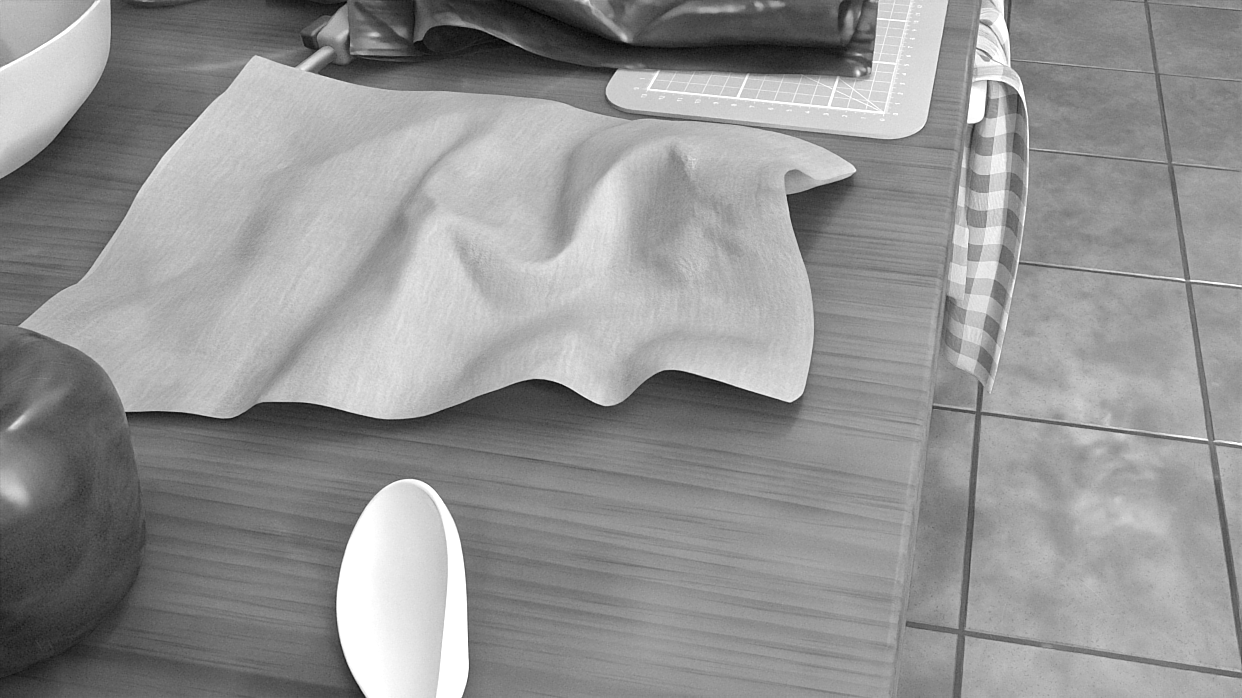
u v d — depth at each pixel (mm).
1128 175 2053
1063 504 1440
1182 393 1605
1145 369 1643
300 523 365
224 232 483
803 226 500
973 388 1605
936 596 1327
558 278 450
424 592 335
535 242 464
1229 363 1657
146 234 478
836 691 321
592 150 498
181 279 458
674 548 360
